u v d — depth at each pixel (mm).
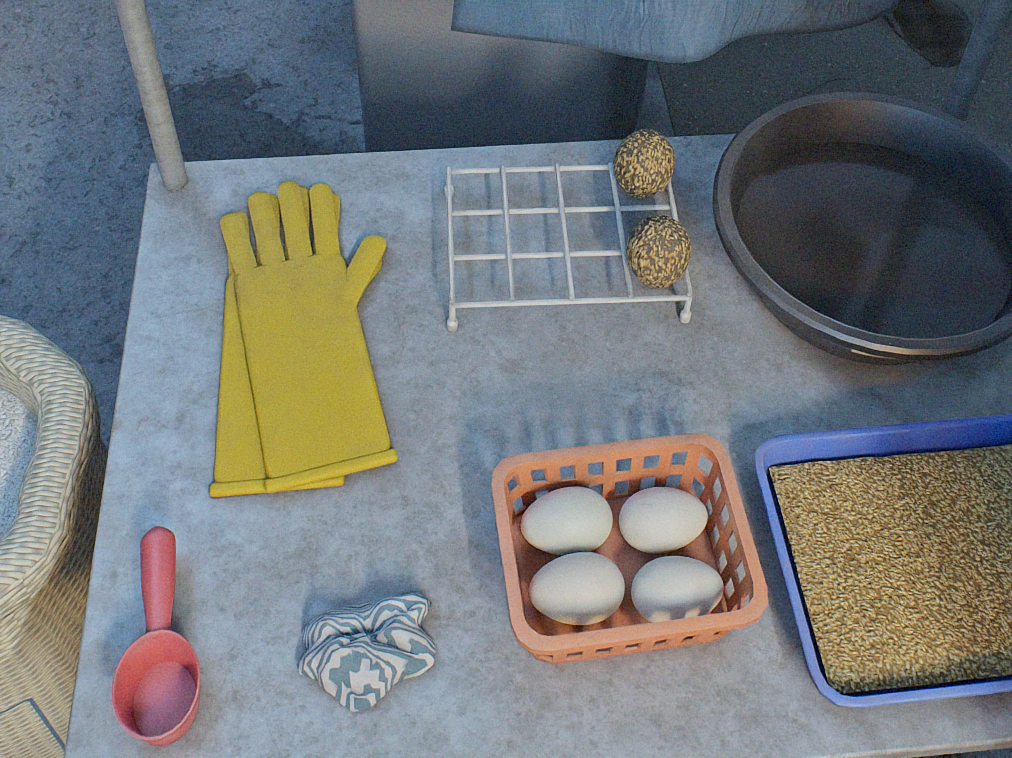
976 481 896
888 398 965
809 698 807
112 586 845
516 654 821
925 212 1040
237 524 878
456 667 814
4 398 1114
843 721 798
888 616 824
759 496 905
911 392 970
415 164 1121
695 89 2052
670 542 844
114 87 2022
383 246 1040
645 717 796
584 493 853
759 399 961
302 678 807
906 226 1028
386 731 785
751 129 1045
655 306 1020
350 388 943
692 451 873
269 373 951
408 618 812
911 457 912
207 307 1006
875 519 875
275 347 967
